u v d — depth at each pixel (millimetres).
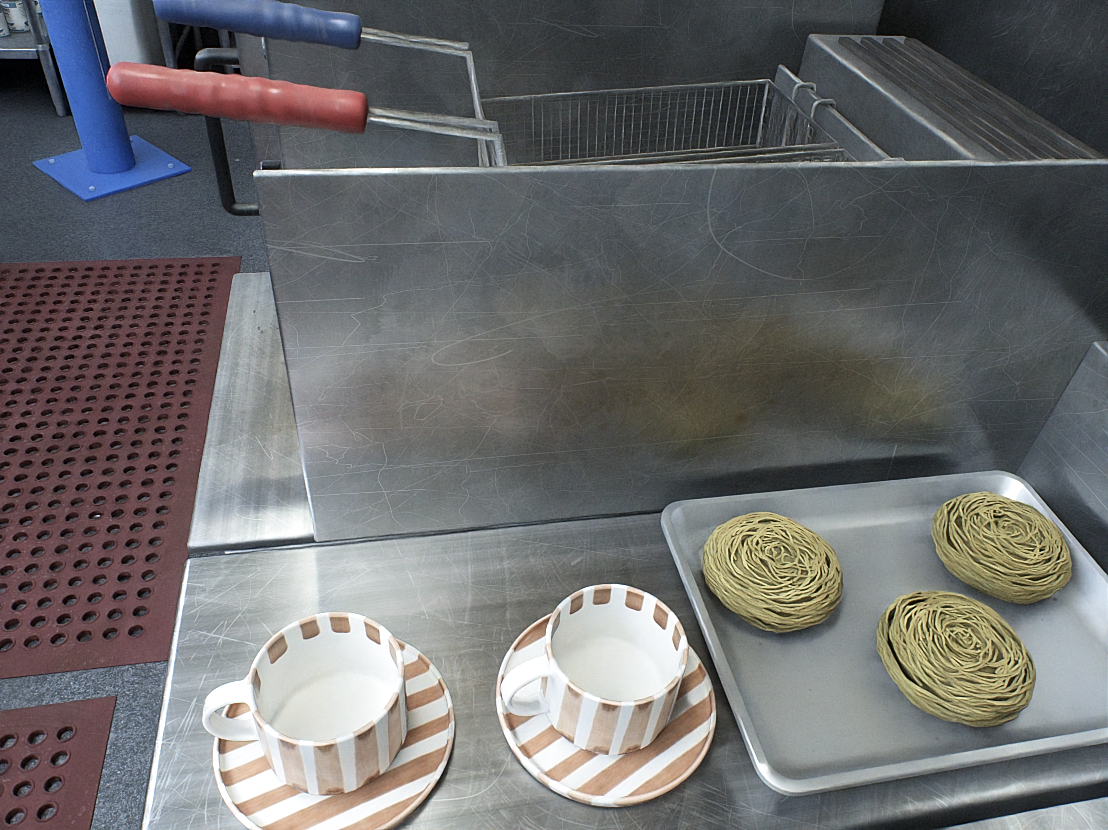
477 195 488
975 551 643
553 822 501
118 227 2744
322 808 491
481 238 507
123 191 2932
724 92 940
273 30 669
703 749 530
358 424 581
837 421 675
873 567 670
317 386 553
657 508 701
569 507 679
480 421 601
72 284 2458
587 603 555
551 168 488
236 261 2631
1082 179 566
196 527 652
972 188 553
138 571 1701
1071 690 596
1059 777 546
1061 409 708
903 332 625
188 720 532
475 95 733
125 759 1419
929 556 683
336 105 548
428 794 500
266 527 657
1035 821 522
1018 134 701
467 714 549
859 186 535
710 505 677
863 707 573
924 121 710
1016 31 859
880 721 566
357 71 850
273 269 493
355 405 570
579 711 500
